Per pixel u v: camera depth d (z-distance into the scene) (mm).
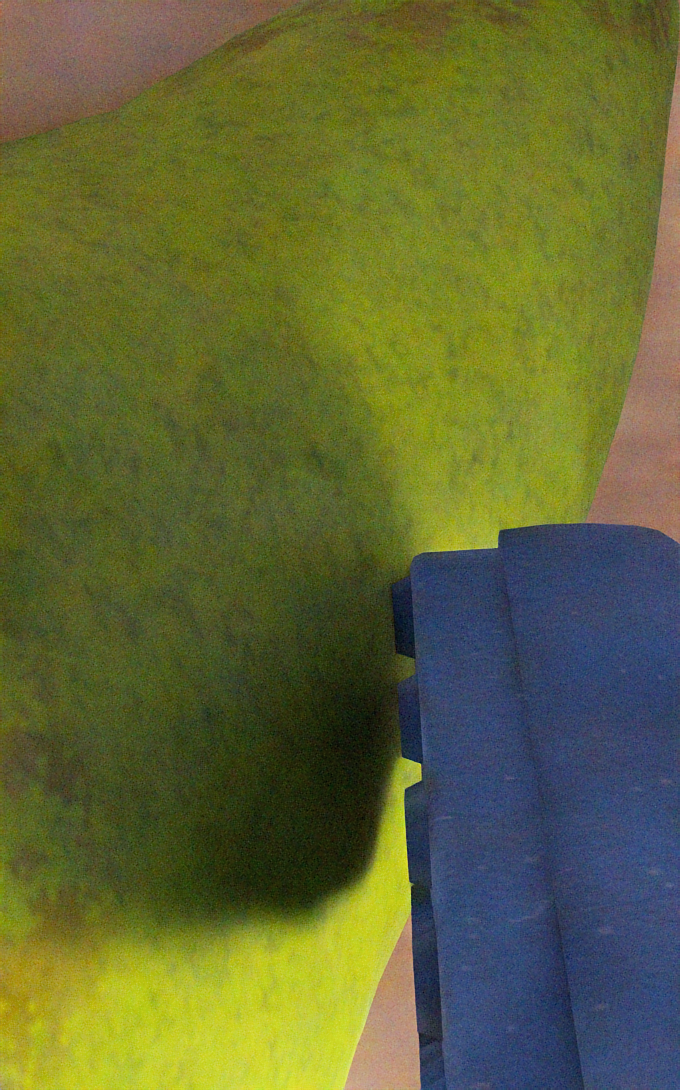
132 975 90
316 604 103
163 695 94
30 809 88
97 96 137
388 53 117
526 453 115
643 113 126
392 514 108
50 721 90
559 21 123
